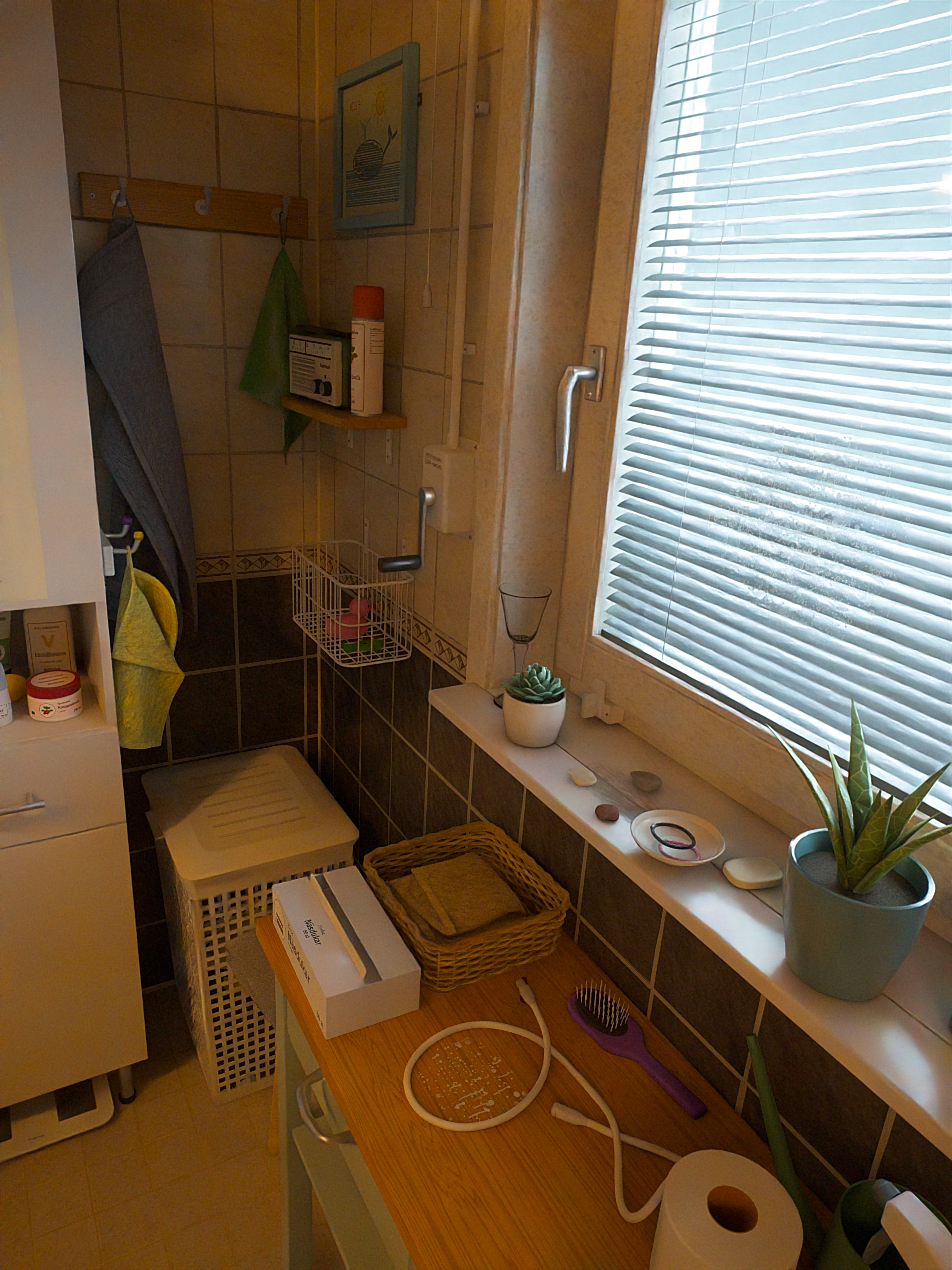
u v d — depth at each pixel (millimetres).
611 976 1150
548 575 1310
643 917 1074
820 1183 876
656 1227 787
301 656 1993
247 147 1599
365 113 1444
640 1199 863
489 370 1204
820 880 760
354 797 1927
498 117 1133
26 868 1478
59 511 1322
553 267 1147
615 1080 995
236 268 1657
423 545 1323
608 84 1101
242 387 1709
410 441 1470
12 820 1440
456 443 1295
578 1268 797
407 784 1661
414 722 1598
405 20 1310
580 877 1185
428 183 1311
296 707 2029
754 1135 938
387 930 1116
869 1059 694
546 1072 989
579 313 1188
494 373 1194
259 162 1617
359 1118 930
